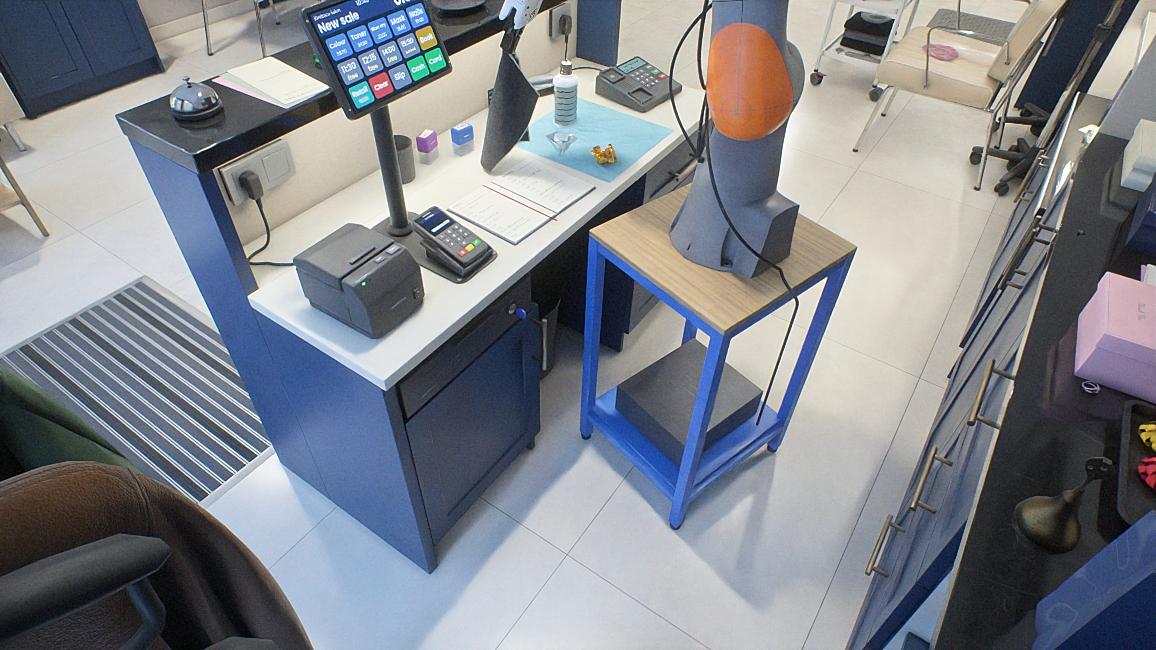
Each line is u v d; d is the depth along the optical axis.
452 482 1.650
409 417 1.371
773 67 1.171
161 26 4.086
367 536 1.823
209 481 1.926
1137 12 2.235
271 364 1.522
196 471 1.948
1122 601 0.641
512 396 1.730
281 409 1.671
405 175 1.660
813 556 1.815
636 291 2.150
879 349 2.382
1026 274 1.608
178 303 2.449
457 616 1.676
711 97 1.231
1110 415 1.022
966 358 2.047
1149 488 0.927
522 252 1.495
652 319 2.462
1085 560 0.851
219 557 0.401
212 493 1.898
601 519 1.878
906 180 3.191
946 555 1.050
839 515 1.906
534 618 1.678
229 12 4.387
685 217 1.472
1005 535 0.874
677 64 4.065
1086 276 1.261
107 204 2.884
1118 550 0.688
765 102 1.189
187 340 2.322
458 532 1.838
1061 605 0.756
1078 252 1.314
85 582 0.253
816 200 3.049
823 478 1.993
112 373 2.205
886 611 1.259
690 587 1.745
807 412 2.170
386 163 1.399
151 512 0.349
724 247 1.442
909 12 4.805
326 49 1.137
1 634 0.230
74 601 0.249
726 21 1.168
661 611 1.698
